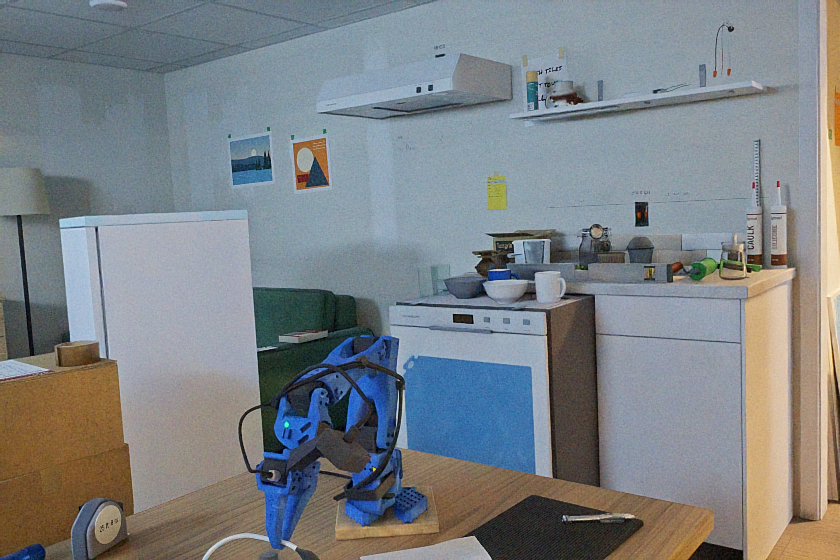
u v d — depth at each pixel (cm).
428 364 246.9
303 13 356.2
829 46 368.4
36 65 416.4
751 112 267.4
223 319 249.8
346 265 397.6
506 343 227.4
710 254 280.2
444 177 352.8
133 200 464.6
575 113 292.1
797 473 269.9
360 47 376.6
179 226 240.3
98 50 409.2
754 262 262.5
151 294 236.4
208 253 246.0
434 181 356.6
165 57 434.8
